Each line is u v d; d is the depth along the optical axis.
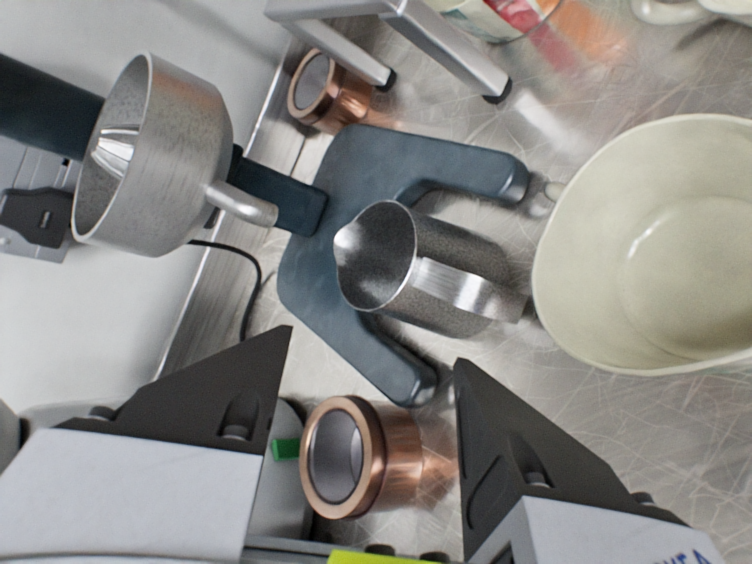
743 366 0.192
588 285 0.264
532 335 0.314
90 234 0.271
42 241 0.433
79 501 0.090
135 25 0.478
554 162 0.334
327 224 0.459
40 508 0.089
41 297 0.505
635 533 0.111
